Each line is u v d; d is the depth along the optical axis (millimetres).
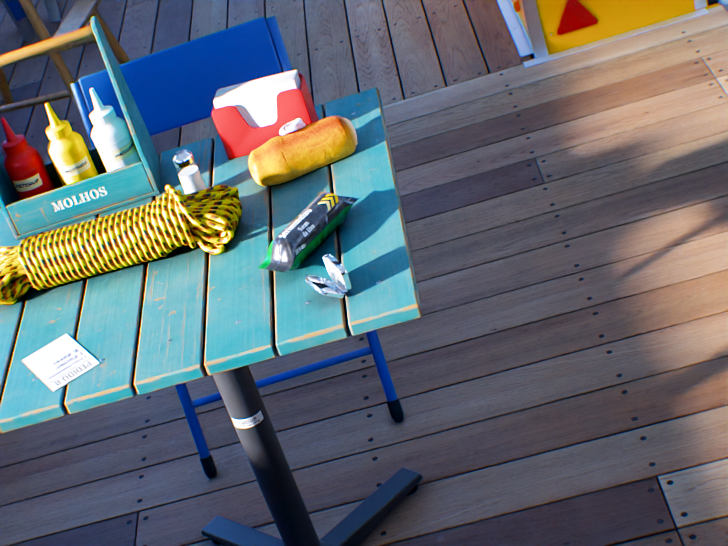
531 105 3832
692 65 3734
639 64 3833
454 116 3920
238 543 2659
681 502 2446
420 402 2906
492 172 3597
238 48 2732
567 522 2493
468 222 3432
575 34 4021
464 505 2611
